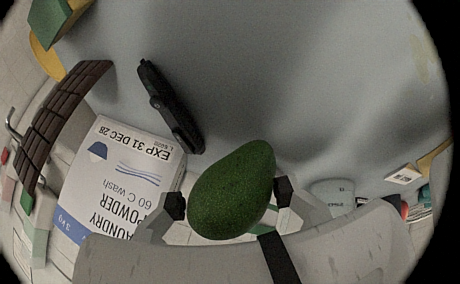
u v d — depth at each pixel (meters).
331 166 0.193
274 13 0.070
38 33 0.062
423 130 0.059
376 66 0.062
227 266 0.053
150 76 0.127
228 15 0.080
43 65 0.340
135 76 0.153
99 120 0.268
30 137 0.084
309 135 0.155
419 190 0.138
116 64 0.142
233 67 0.116
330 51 0.075
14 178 0.268
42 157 0.078
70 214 0.178
